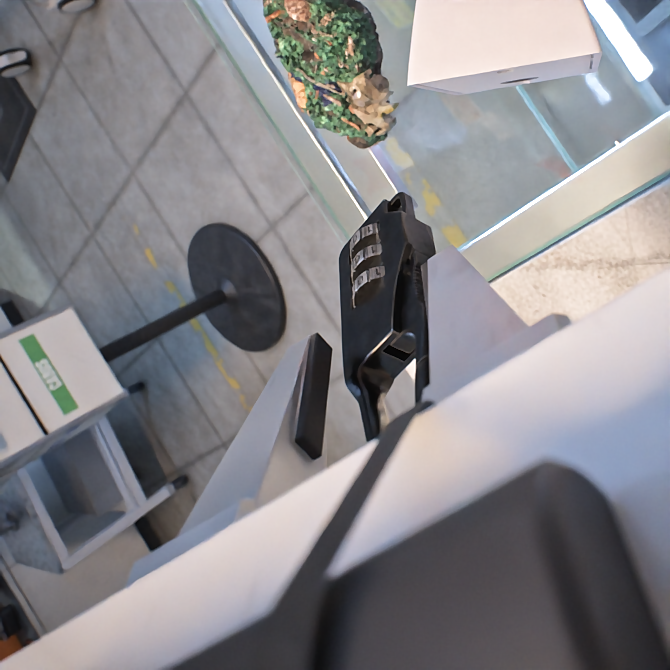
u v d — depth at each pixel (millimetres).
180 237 2211
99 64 2151
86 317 2804
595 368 61
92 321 2784
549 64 197
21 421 1497
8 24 2389
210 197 2048
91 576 2866
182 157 2062
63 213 2619
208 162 1997
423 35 193
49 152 2523
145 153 2169
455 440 65
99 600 2846
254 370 2220
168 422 2693
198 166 2031
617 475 51
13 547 2592
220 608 66
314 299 1926
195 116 1961
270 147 1822
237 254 2016
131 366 2717
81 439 2571
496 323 99
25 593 2708
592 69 246
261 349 2118
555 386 62
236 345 2191
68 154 2448
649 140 269
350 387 139
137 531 3045
